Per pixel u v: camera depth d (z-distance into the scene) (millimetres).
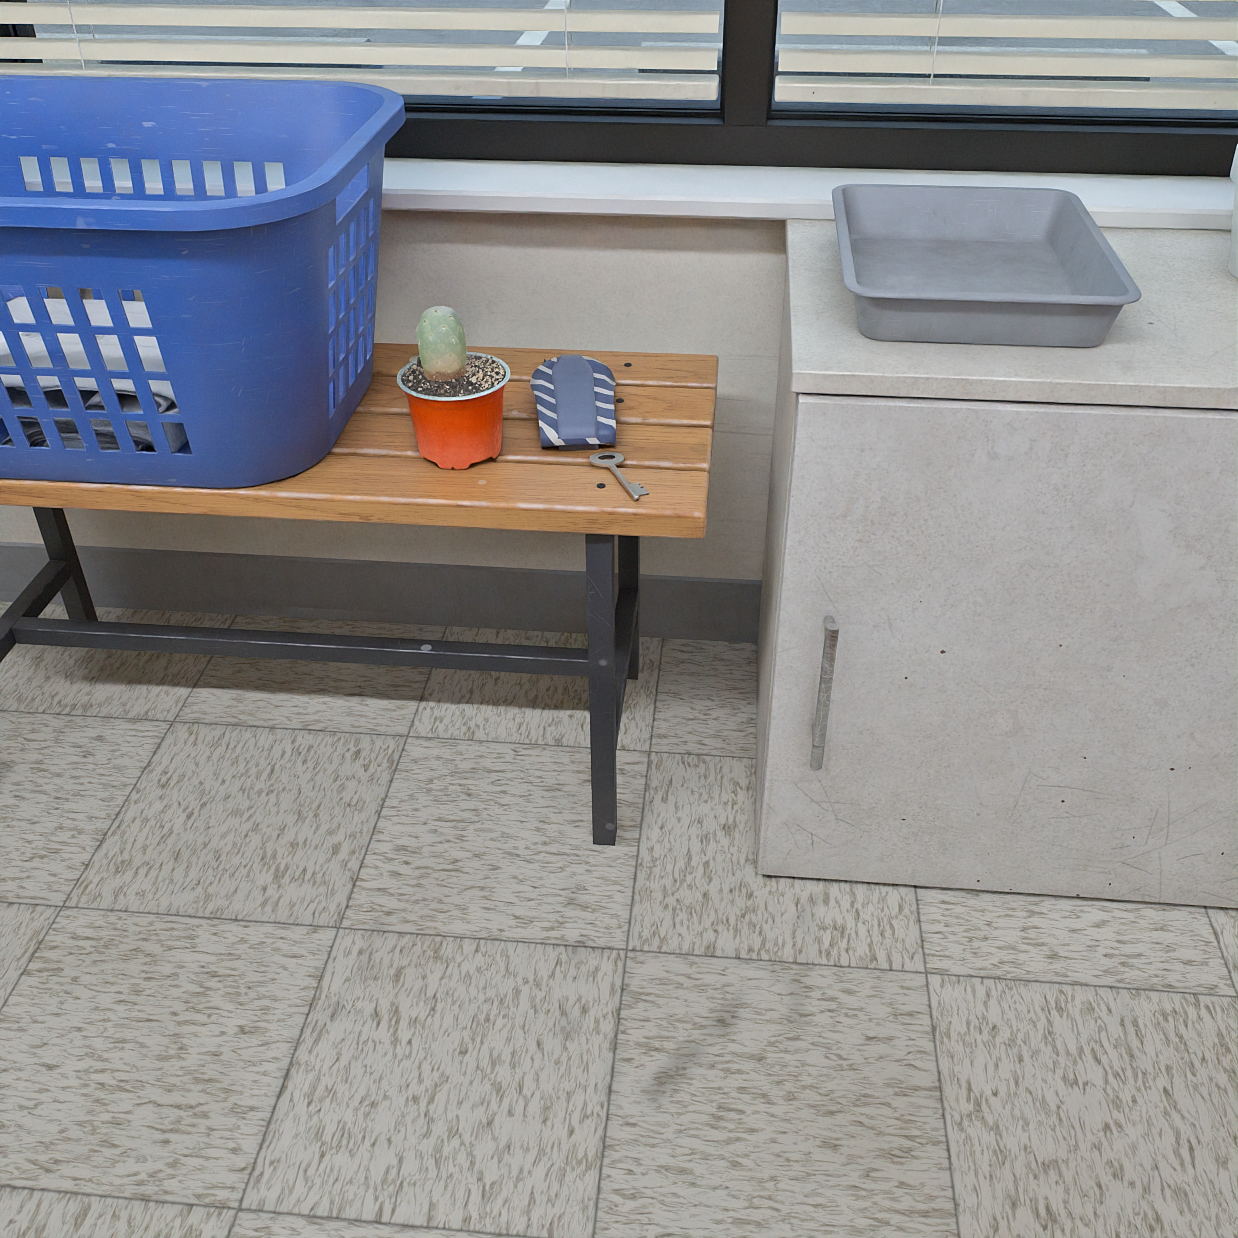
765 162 1387
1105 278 1057
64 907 1320
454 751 1517
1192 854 1255
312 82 1265
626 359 1377
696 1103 1127
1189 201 1279
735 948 1270
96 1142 1100
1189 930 1286
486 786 1467
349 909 1315
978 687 1158
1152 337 1048
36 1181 1070
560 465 1181
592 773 1326
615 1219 1040
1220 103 1207
